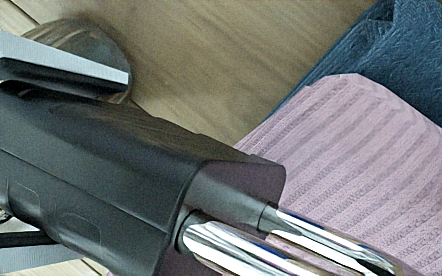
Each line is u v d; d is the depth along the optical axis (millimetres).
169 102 286
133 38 274
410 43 174
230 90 266
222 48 255
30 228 385
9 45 103
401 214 139
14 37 104
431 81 171
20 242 102
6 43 102
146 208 88
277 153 150
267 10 235
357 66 183
